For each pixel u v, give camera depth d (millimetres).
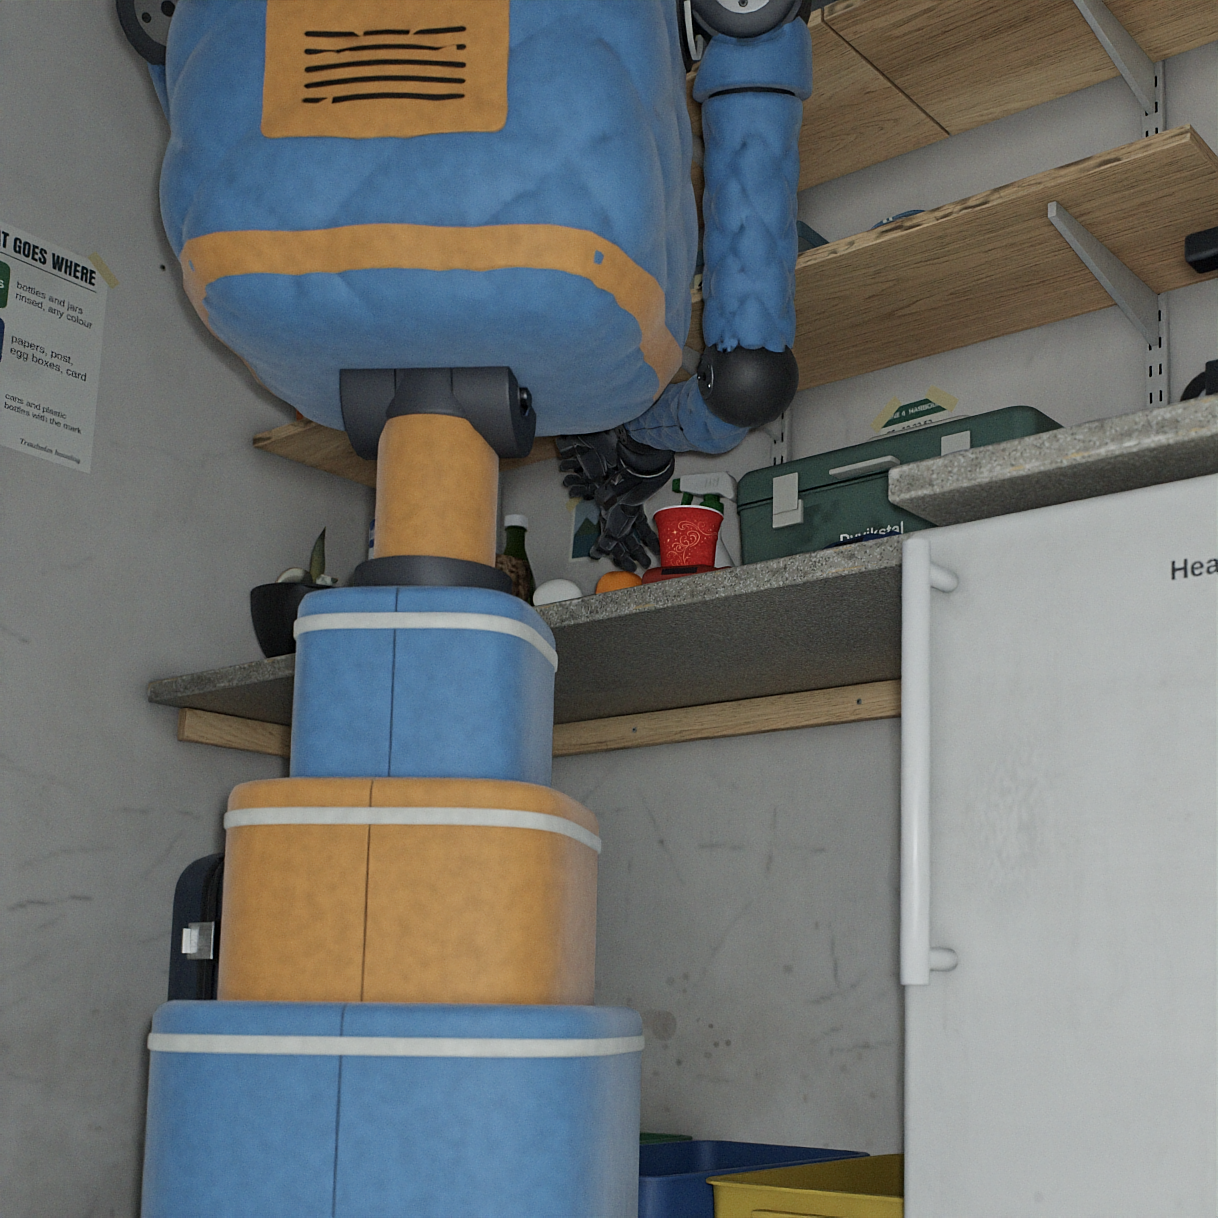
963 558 1256
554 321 1215
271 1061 1096
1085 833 1168
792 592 1581
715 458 2224
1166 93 1865
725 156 1385
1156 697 1146
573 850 1228
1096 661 1177
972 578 1249
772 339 1437
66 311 2143
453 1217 1076
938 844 1242
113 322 2200
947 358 2009
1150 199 1616
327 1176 1083
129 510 2203
